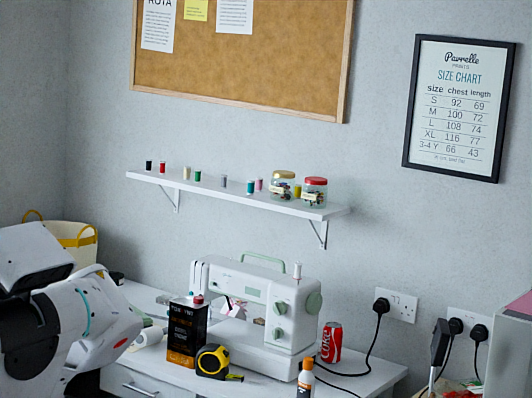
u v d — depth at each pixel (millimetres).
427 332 2775
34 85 3363
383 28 2725
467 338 2693
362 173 2829
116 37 3331
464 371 2722
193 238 3250
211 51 3079
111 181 3440
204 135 3161
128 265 3448
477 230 2641
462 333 2700
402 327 2821
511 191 2568
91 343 1533
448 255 2702
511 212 2576
